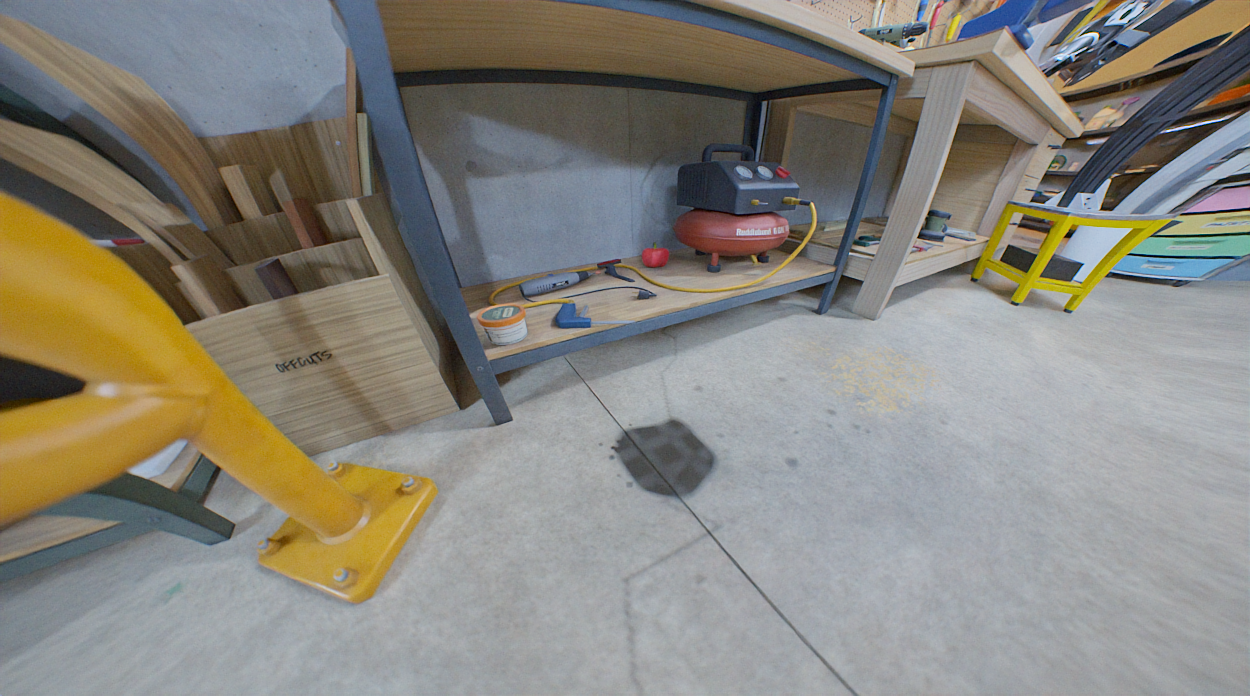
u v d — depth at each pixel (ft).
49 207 1.405
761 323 3.410
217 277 1.360
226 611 1.058
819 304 3.620
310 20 1.446
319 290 1.471
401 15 1.093
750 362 2.771
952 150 4.447
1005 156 3.854
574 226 3.218
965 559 1.222
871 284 3.278
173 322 0.727
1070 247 4.703
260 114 1.583
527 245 3.104
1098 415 1.893
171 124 1.315
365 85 0.924
